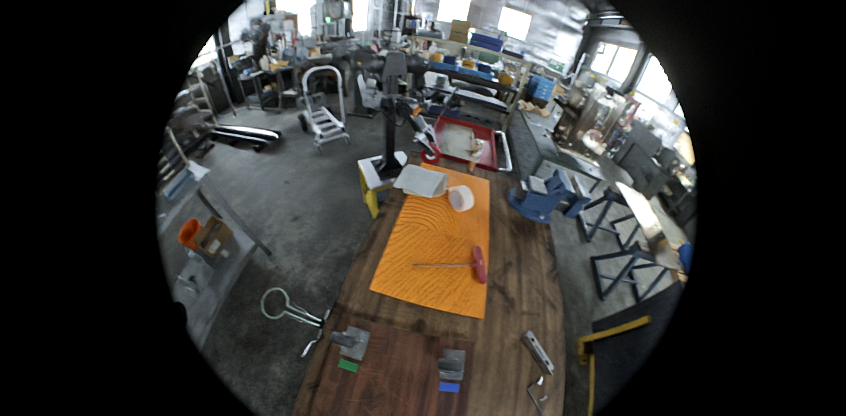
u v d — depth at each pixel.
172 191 0.473
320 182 1.801
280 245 1.292
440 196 0.690
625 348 0.657
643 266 1.321
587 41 7.079
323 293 1.134
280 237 1.336
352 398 0.260
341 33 4.829
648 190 2.591
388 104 0.682
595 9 5.411
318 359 0.312
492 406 0.284
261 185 1.658
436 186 0.687
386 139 1.117
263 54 3.356
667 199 2.761
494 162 1.039
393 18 9.111
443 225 0.606
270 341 0.837
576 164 1.585
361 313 0.402
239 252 0.981
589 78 6.880
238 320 0.845
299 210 1.542
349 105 3.164
